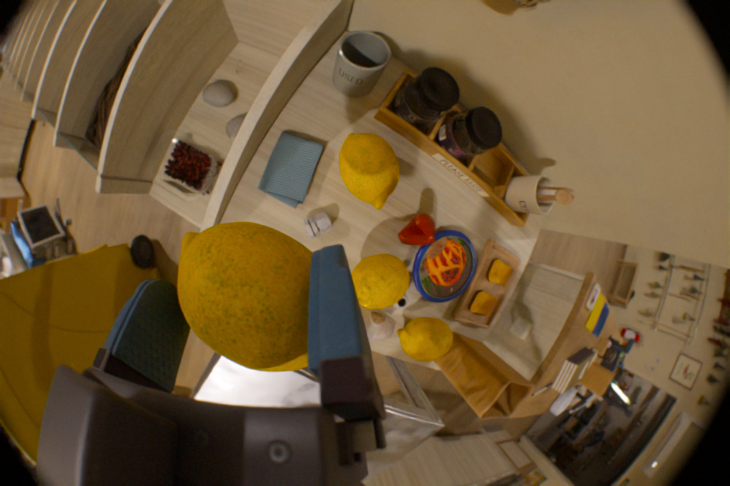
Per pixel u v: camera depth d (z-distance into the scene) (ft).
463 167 1.049
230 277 0.263
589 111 0.549
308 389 1.122
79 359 1.102
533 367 1.931
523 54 0.573
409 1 0.624
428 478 3.295
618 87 0.338
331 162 1.049
